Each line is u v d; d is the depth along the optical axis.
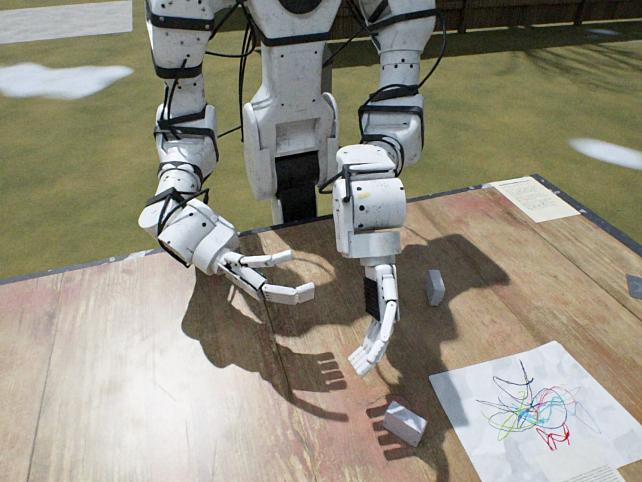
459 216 1.086
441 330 0.792
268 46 0.807
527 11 6.424
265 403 0.675
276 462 0.602
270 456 0.608
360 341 0.772
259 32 0.819
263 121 0.919
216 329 0.794
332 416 0.658
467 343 0.768
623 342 0.767
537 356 0.742
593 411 0.659
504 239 1.010
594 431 0.633
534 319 0.812
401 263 0.942
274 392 0.690
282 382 0.705
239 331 0.790
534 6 6.411
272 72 0.855
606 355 0.745
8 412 0.657
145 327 0.797
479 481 0.580
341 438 0.630
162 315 0.821
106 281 0.895
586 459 0.599
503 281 0.896
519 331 0.789
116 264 0.938
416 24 0.812
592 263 0.941
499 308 0.835
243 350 0.756
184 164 0.846
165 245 0.743
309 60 0.856
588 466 0.591
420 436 0.596
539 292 0.870
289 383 0.704
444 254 0.966
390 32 0.840
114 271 0.920
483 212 1.100
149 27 0.823
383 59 0.873
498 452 0.610
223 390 0.693
